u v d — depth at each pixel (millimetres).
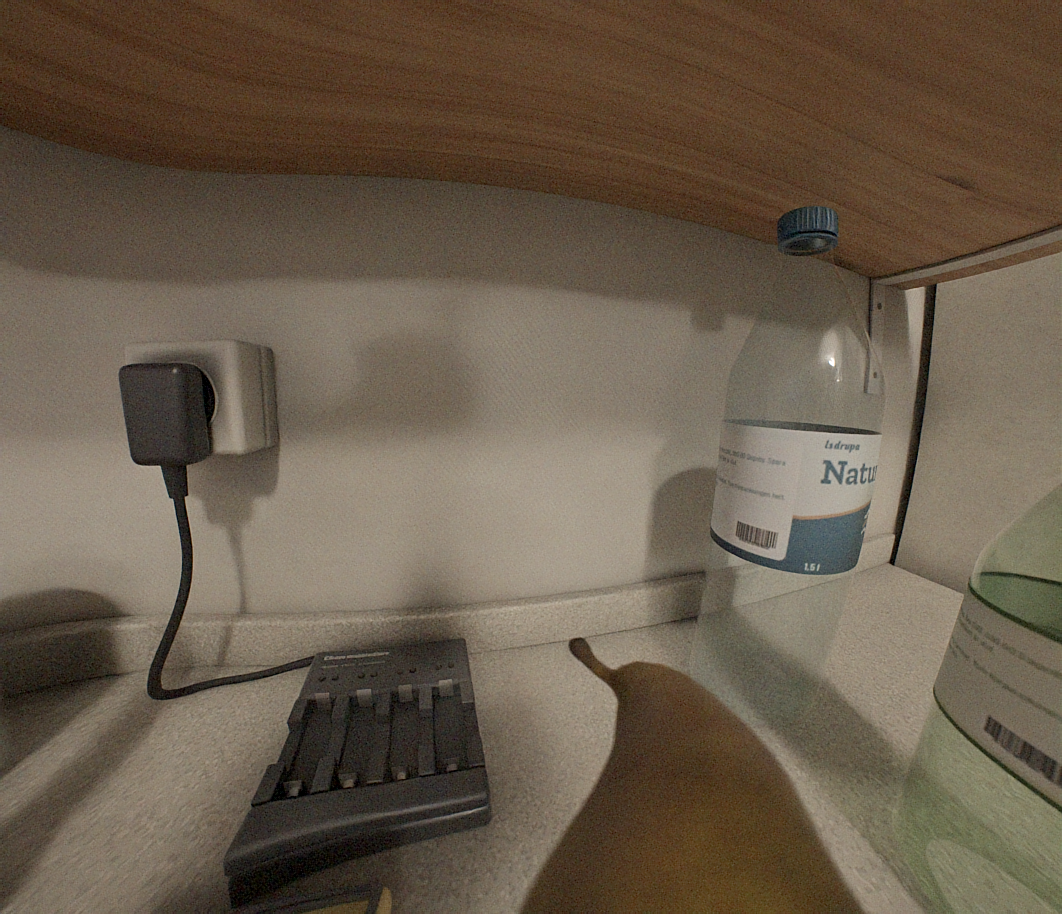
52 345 171
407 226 215
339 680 189
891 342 347
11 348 168
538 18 102
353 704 182
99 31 112
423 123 156
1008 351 286
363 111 144
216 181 179
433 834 127
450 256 225
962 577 321
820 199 201
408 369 231
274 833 108
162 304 183
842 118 134
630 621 290
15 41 121
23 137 158
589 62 120
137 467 193
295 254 200
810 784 148
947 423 338
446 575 260
